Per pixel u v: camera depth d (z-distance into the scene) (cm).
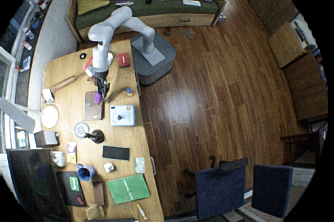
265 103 172.6
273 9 166.5
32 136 69.3
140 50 143.1
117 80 88.8
